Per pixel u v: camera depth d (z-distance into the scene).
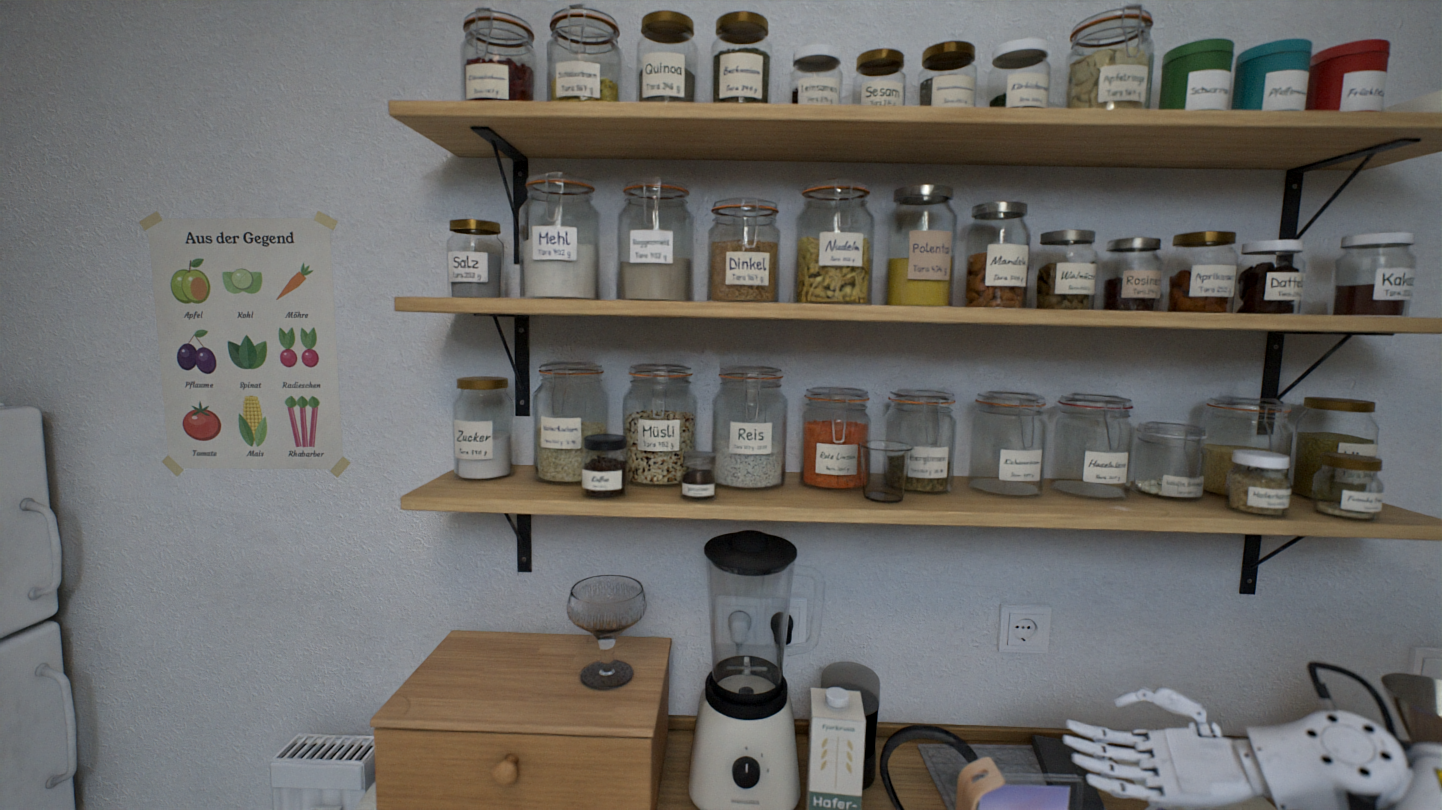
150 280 1.047
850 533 1.059
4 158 1.033
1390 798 0.612
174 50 1.007
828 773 0.840
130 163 1.028
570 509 0.852
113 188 1.033
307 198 1.026
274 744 1.130
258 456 1.074
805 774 0.989
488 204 1.019
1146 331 1.010
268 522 1.086
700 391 1.041
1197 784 0.694
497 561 1.082
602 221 1.017
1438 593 1.042
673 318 1.030
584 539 1.073
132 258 1.044
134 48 1.008
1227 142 0.842
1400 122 0.770
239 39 1.002
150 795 1.147
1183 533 1.043
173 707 1.128
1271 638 1.058
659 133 0.861
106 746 1.139
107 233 1.041
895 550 1.060
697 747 0.926
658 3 0.979
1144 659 1.068
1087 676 1.074
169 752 1.137
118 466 1.083
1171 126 0.781
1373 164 0.936
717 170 1.003
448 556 1.084
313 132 1.014
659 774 0.936
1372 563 1.040
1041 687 1.079
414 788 0.831
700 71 0.988
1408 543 1.035
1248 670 1.065
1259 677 1.066
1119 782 0.733
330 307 1.043
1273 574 1.046
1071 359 1.019
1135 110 0.777
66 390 1.071
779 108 0.789
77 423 1.077
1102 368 1.019
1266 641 1.059
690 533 1.067
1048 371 1.022
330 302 1.042
